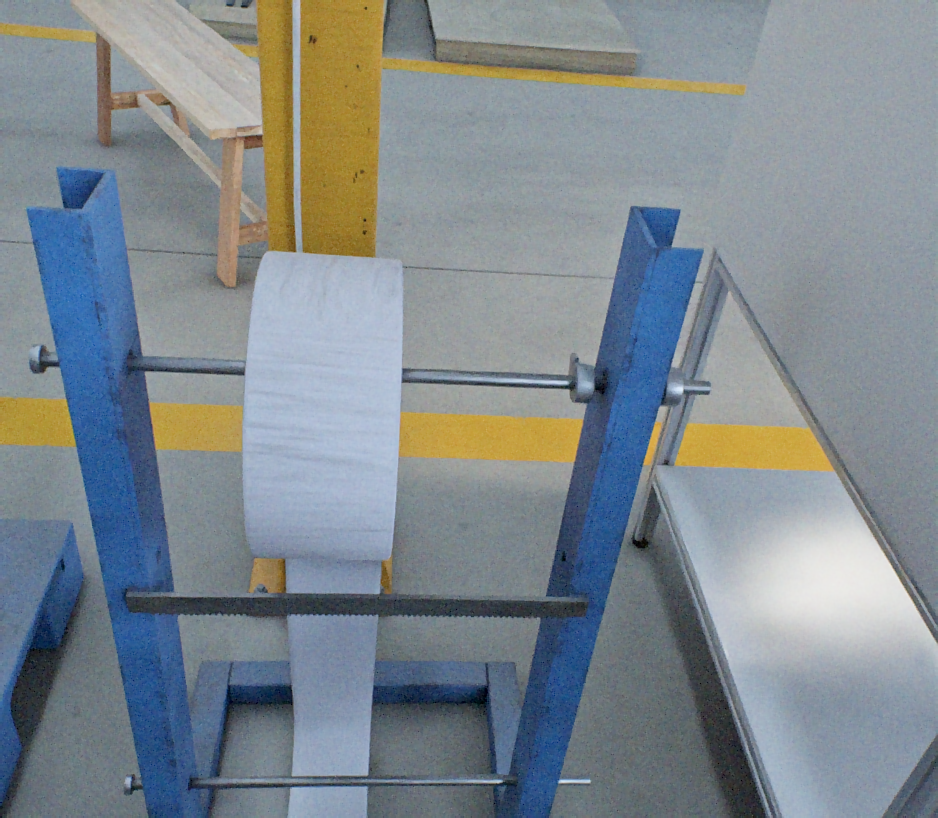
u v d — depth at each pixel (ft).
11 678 4.512
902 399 3.107
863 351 3.361
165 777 3.676
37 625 4.837
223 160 8.064
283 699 5.019
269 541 2.512
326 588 3.799
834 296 3.588
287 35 3.708
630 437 2.771
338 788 4.678
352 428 2.348
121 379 2.575
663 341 2.567
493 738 4.813
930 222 2.999
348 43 3.739
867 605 5.021
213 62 8.940
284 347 2.353
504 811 4.364
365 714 4.679
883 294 3.250
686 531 5.348
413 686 5.027
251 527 2.455
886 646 4.801
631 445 2.791
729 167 4.719
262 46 3.735
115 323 2.497
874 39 3.396
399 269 2.594
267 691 4.968
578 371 2.752
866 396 3.328
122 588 3.024
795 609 4.944
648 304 2.490
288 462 2.351
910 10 3.175
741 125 4.593
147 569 2.981
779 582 5.093
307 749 4.734
